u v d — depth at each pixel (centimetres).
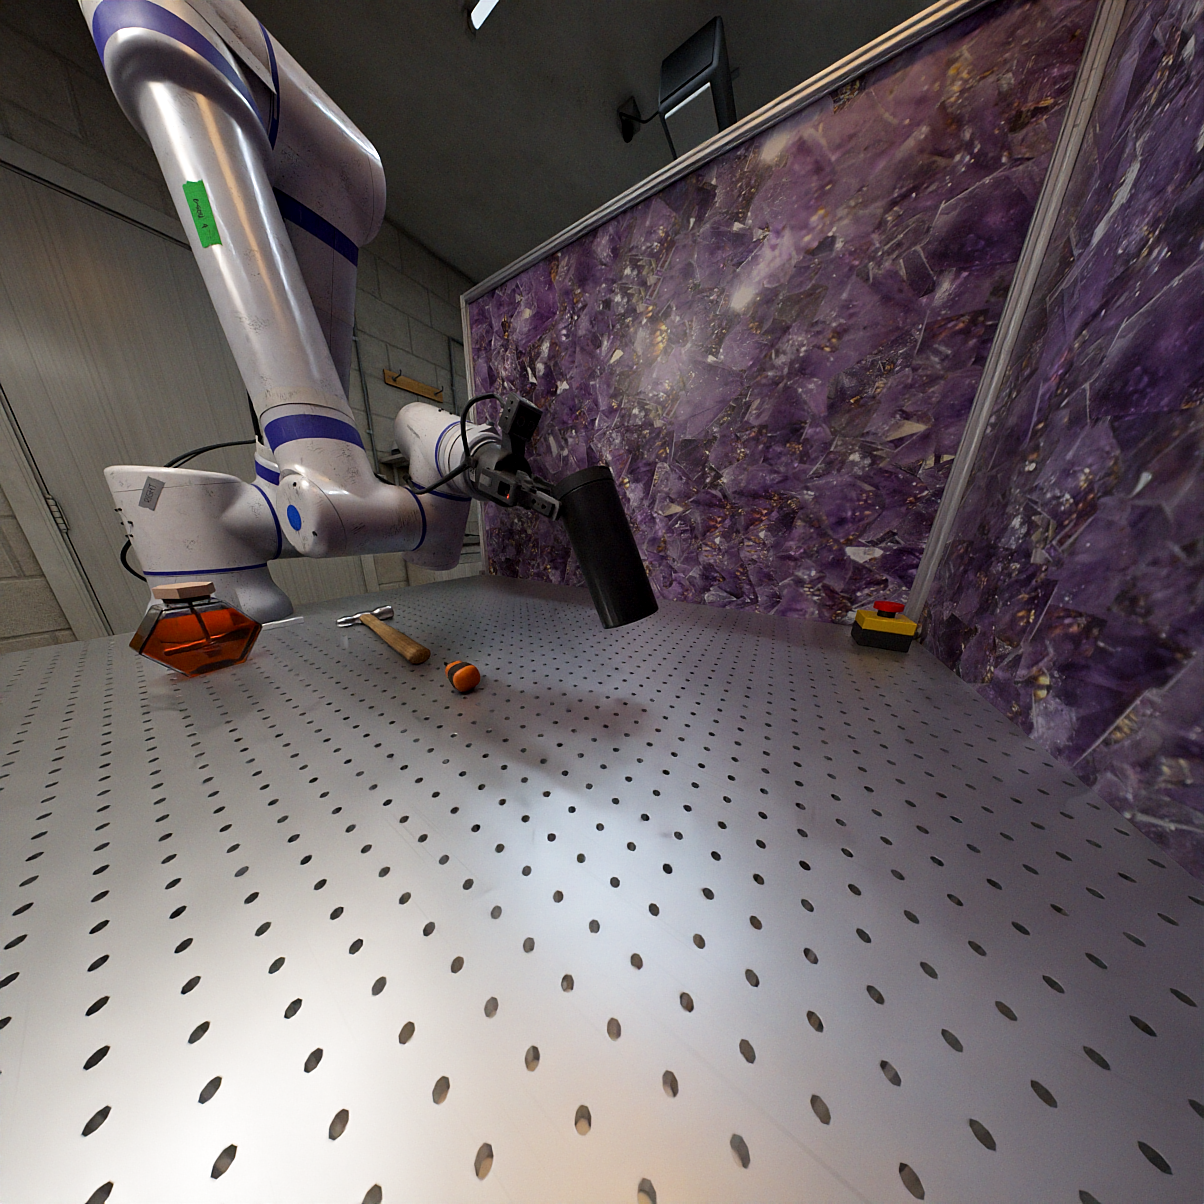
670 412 74.3
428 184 143.5
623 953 15.0
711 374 67.9
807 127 51.7
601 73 107.0
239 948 14.8
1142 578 23.8
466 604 79.2
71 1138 9.8
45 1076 11.0
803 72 106.0
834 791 24.4
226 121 31.1
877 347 53.5
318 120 39.4
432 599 83.9
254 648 50.2
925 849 19.9
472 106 115.8
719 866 18.9
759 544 70.7
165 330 111.1
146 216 103.0
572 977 14.1
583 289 78.6
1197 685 19.7
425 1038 12.3
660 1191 9.4
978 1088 11.2
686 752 28.5
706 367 68.1
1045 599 32.1
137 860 18.5
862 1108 10.8
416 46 100.4
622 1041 12.3
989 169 43.3
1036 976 14.1
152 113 28.8
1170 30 28.8
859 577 62.3
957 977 14.1
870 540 60.1
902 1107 10.8
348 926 15.8
